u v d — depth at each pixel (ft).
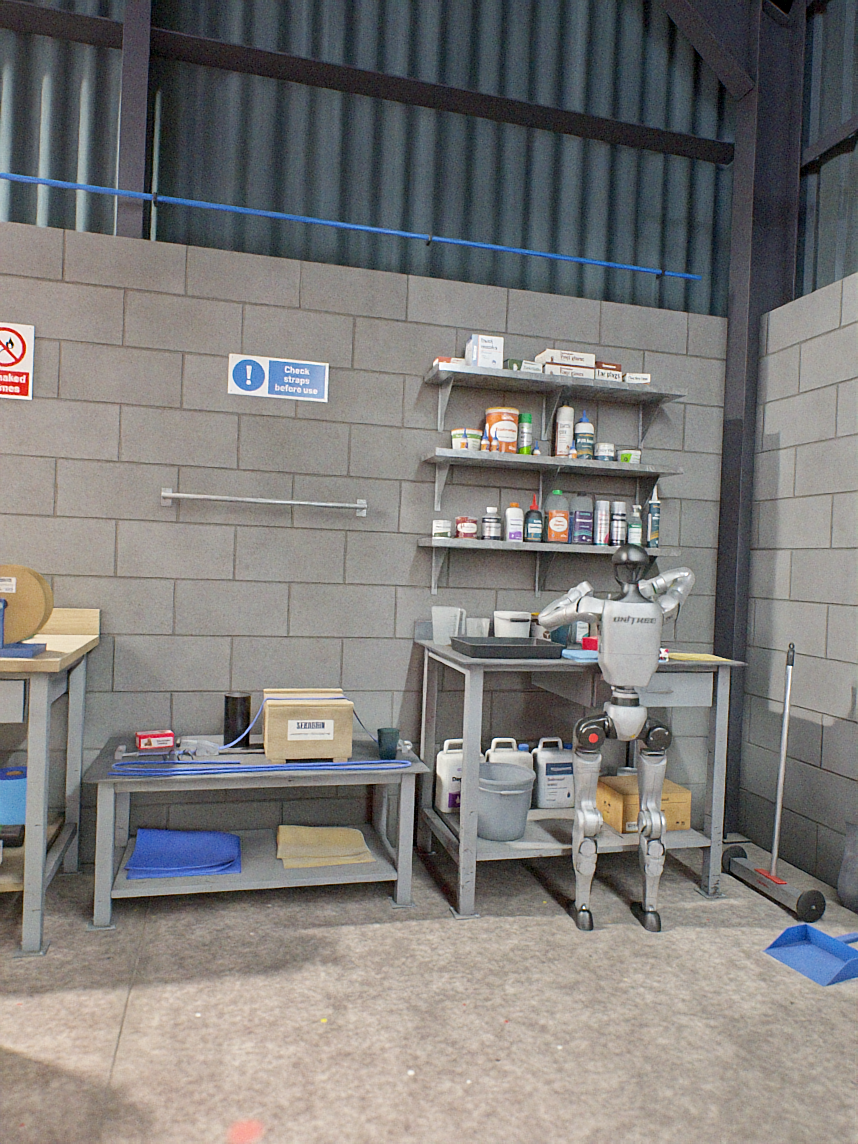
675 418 11.844
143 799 10.033
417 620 10.896
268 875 8.815
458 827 9.716
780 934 8.389
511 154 11.977
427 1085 5.948
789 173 11.892
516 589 11.257
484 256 11.827
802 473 10.868
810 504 10.697
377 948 8.033
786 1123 5.673
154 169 10.631
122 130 9.899
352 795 10.719
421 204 11.612
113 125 10.560
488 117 11.687
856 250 10.969
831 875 10.084
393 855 9.782
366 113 11.314
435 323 10.868
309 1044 6.395
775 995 7.414
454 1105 5.738
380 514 10.732
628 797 9.724
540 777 10.619
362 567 10.685
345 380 10.570
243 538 10.278
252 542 10.308
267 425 10.323
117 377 9.844
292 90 11.138
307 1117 5.554
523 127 11.907
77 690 9.554
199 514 10.131
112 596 9.886
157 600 10.024
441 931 8.461
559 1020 6.875
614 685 8.900
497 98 11.199
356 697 10.703
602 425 11.541
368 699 10.746
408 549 10.842
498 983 7.449
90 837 9.882
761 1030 6.832
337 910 8.869
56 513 9.700
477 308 11.017
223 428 10.183
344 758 9.096
